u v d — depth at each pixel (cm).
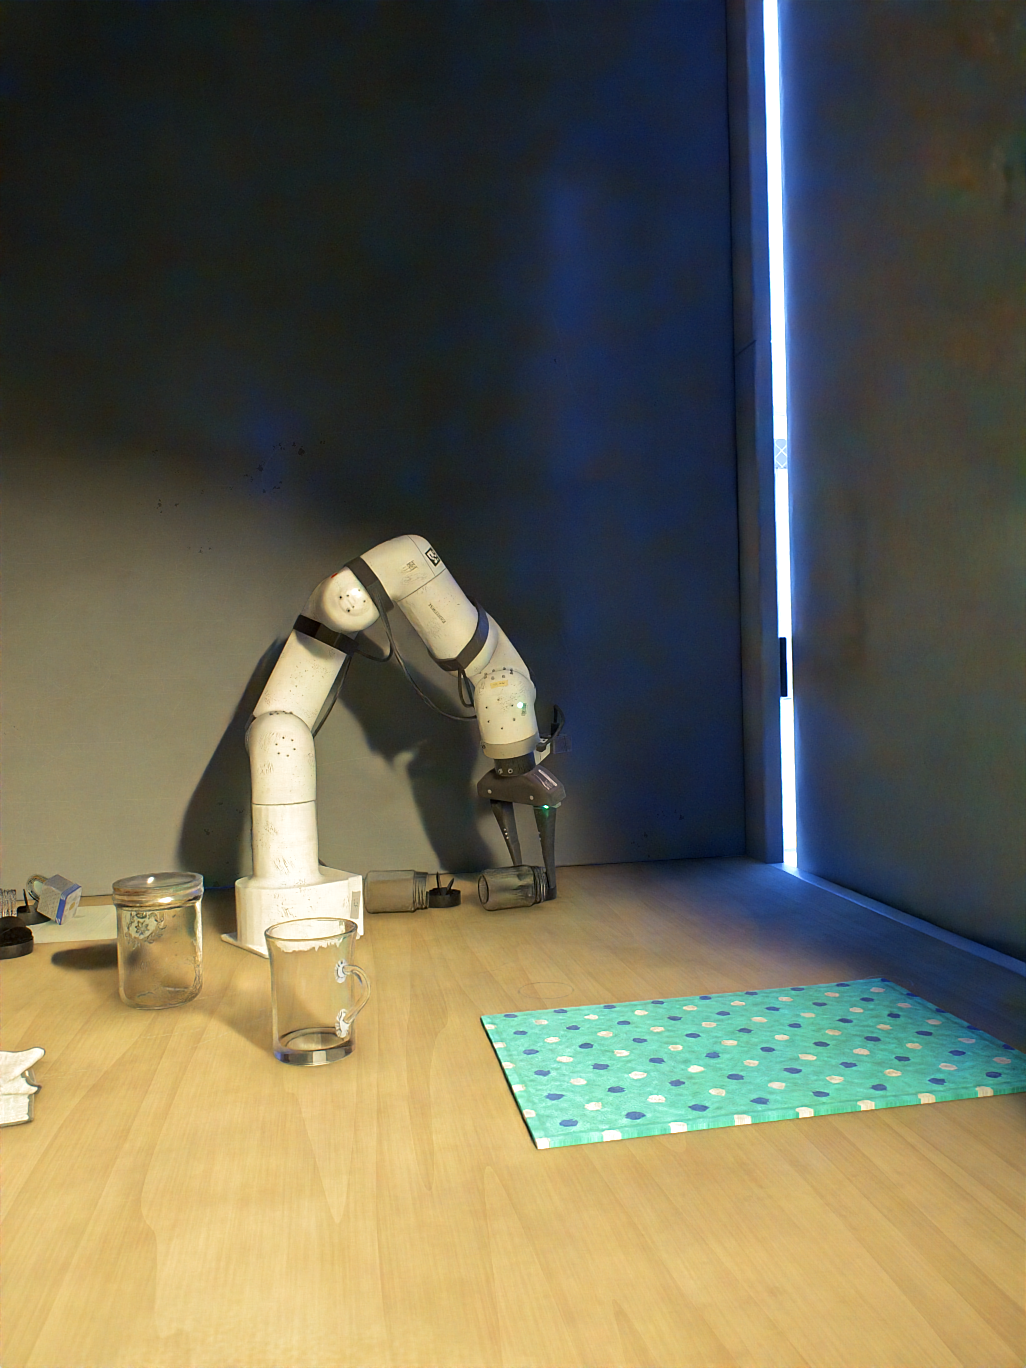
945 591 130.8
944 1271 58.3
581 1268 59.6
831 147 155.8
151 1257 61.9
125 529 164.2
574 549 177.0
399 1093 84.8
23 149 160.9
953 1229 62.6
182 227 165.2
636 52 177.8
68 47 161.9
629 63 177.7
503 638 145.2
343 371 169.9
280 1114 81.4
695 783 181.4
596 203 176.9
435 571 136.0
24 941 130.5
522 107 174.5
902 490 139.7
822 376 160.7
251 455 167.5
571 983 112.6
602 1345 52.8
